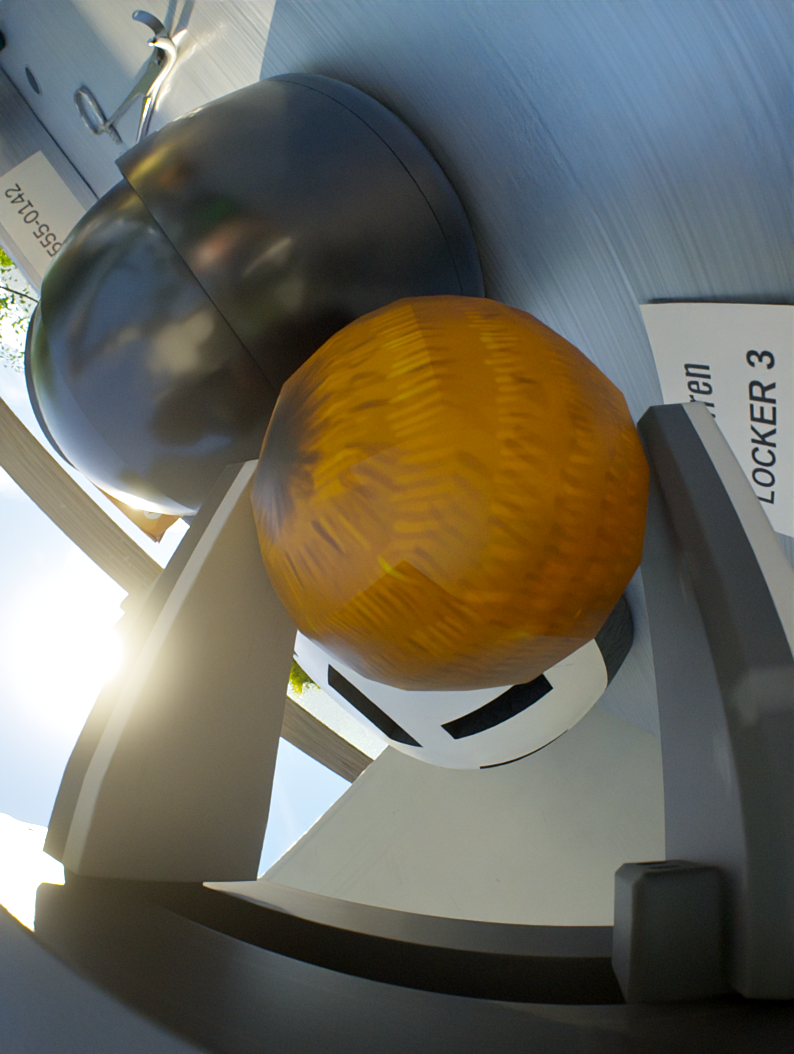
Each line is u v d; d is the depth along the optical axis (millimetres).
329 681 204
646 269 75
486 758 186
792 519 86
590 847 303
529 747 186
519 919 284
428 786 438
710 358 78
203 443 83
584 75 54
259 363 76
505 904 301
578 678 166
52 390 76
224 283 68
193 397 77
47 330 70
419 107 78
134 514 174
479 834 365
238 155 66
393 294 84
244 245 68
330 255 74
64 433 81
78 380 71
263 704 63
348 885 387
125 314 68
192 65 103
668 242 68
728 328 70
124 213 68
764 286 60
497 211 89
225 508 62
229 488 66
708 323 72
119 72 126
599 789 337
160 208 64
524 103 64
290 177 69
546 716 169
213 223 65
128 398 74
